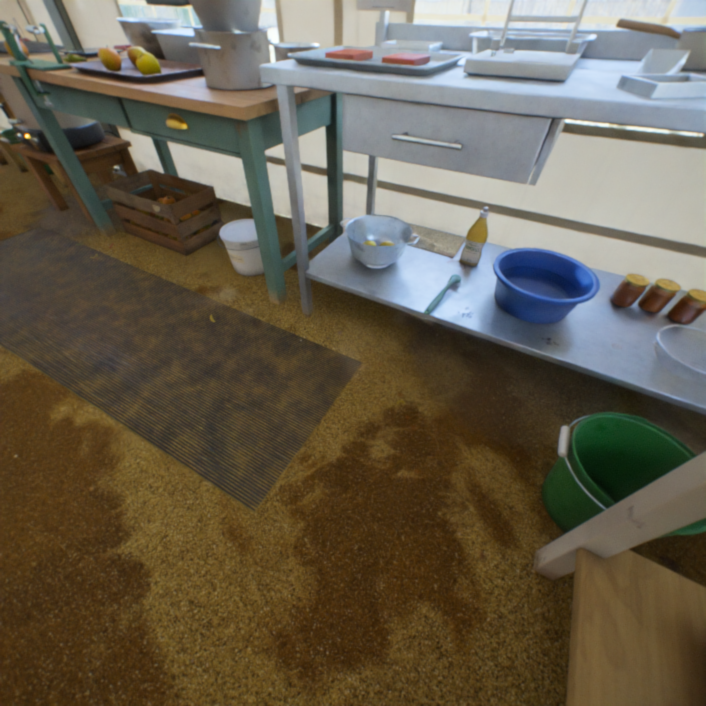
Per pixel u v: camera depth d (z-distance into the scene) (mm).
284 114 940
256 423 1108
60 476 980
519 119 697
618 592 607
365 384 1227
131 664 709
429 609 776
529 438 1084
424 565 836
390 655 722
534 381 1248
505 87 680
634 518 536
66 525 891
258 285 1646
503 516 918
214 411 1138
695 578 830
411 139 780
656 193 1247
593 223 1394
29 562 833
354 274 1298
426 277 1290
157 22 1409
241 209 2239
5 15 2268
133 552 849
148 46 1457
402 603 783
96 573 818
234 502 934
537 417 1139
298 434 1082
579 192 1352
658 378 953
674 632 571
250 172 1138
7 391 1186
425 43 1133
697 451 1063
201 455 1029
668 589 612
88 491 951
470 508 931
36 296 1560
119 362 1289
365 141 876
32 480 972
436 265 1350
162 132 1231
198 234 1835
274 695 680
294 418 1125
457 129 760
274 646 729
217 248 1885
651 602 598
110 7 1866
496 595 797
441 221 1697
